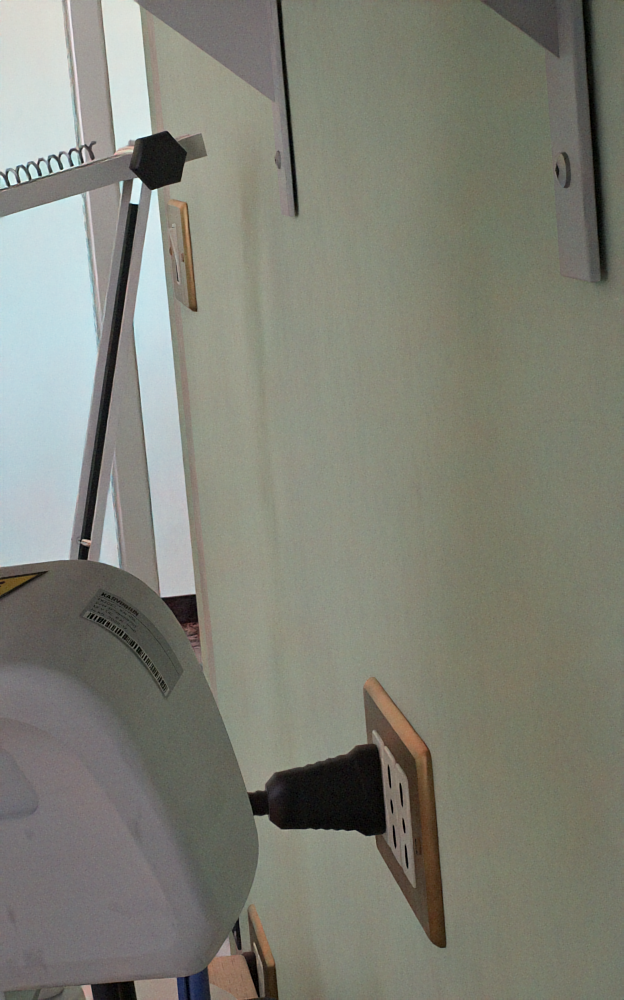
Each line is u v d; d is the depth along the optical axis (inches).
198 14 37.92
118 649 16.75
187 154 42.22
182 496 218.83
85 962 17.25
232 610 58.95
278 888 54.66
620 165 18.71
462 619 27.70
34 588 17.36
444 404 27.37
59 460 216.85
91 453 42.58
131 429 66.17
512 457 23.96
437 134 26.04
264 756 54.59
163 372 216.85
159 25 61.98
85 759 16.28
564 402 21.46
